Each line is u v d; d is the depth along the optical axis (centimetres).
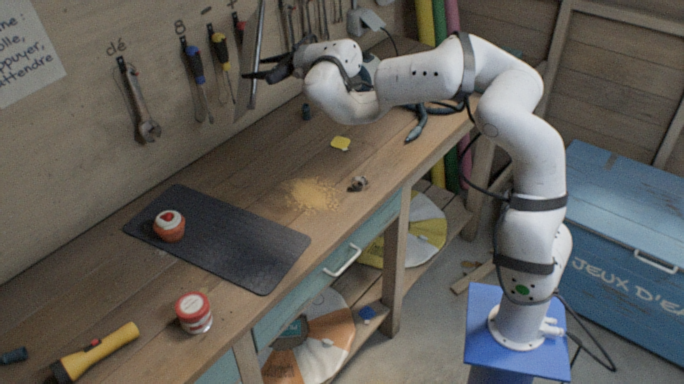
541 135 84.3
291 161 158.8
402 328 215.2
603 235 184.7
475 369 130.2
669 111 205.8
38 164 121.4
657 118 210.0
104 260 131.3
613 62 209.0
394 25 230.6
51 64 114.7
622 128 221.0
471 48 90.7
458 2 236.9
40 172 122.6
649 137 216.0
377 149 162.5
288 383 176.6
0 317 119.4
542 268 90.6
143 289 124.5
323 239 135.2
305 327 194.2
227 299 122.0
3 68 107.4
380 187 149.5
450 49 89.7
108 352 110.0
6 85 109.2
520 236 89.2
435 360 204.5
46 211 127.8
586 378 197.9
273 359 182.5
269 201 146.1
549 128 85.2
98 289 124.7
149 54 132.8
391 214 159.3
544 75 224.7
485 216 261.6
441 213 234.3
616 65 208.9
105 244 135.3
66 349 113.1
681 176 216.4
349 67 106.9
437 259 241.8
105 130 131.6
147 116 135.1
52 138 121.6
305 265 129.0
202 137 158.4
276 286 124.5
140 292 123.9
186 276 127.2
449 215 235.6
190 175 154.9
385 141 165.3
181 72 142.8
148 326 117.0
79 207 134.6
